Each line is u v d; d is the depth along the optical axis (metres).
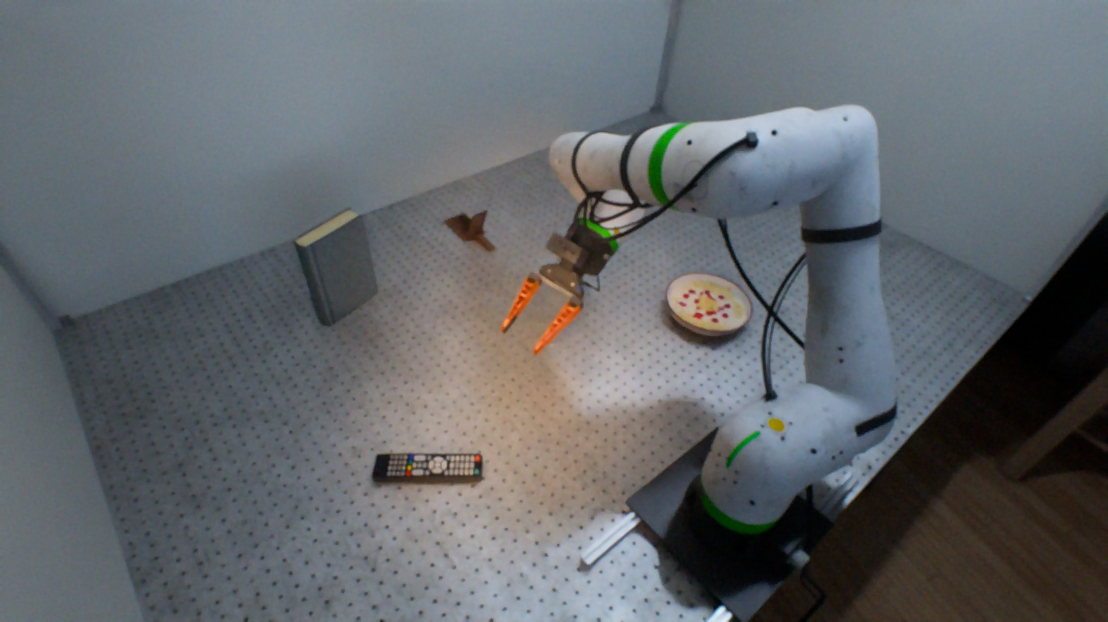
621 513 1.010
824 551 1.927
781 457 0.795
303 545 0.943
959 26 1.370
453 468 1.033
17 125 1.034
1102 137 1.258
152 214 1.259
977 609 1.816
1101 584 1.893
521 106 1.755
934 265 1.567
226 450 1.061
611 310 1.378
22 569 0.580
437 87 1.534
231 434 1.085
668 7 1.923
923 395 1.236
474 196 1.697
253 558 0.925
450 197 1.688
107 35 1.044
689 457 1.067
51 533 0.694
